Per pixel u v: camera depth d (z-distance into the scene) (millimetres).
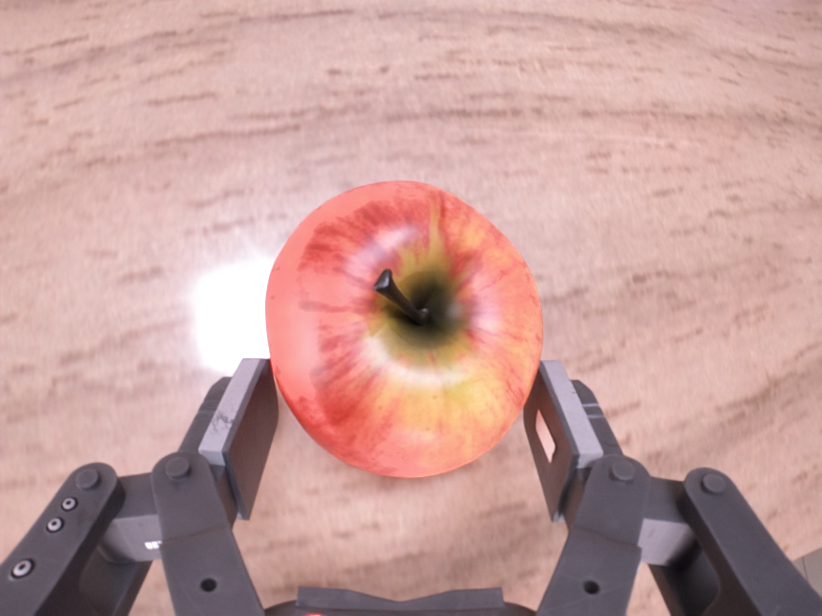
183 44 169
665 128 203
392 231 97
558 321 171
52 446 130
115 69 161
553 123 190
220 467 91
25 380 132
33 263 140
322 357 94
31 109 151
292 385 101
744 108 222
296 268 99
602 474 85
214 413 107
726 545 67
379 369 93
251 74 170
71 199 148
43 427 130
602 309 175
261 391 115
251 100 168
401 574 142
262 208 160
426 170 174
